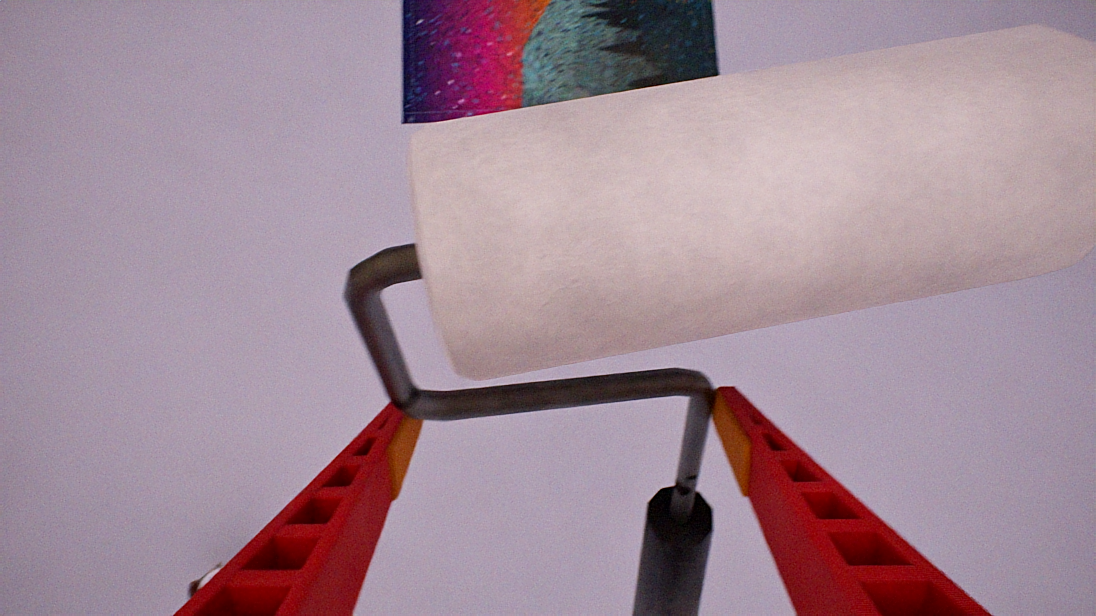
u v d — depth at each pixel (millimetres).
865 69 97
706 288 93
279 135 450
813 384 421
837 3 463
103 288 434
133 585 404
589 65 456
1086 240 99
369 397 421
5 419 421
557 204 88
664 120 93
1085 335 425
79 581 405
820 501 111
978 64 96
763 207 90
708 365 423
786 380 421
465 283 88
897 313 428
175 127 452
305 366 425
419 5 464
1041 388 420
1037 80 94
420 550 406
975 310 428
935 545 405
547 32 460
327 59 459
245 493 412
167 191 444
